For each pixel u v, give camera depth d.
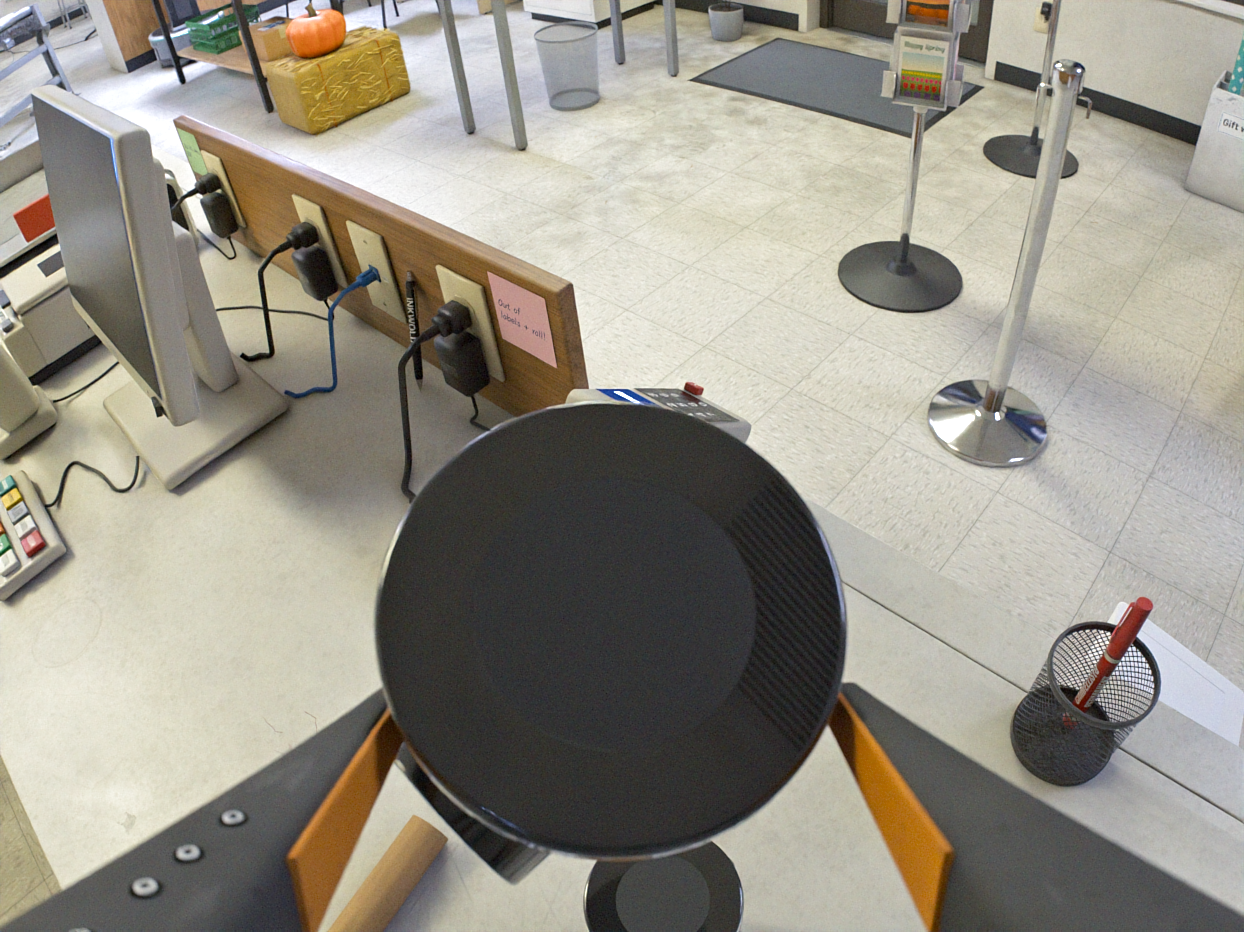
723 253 2.742
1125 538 1.791
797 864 0.538
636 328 2.493
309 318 1.055
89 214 0.712
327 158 3.647
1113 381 2.160
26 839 1.473
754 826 0.561
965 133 3.285
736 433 0.720
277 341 1.026
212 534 0.802
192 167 1.190
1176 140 3.211
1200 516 1.806
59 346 1.023
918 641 0.651
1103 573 1.733
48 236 1.215
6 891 1.388
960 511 1.900
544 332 0.732
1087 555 1.772
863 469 2.021
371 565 0.757
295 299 1.092
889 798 0.107
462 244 0.753
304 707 0.657
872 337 2.372
